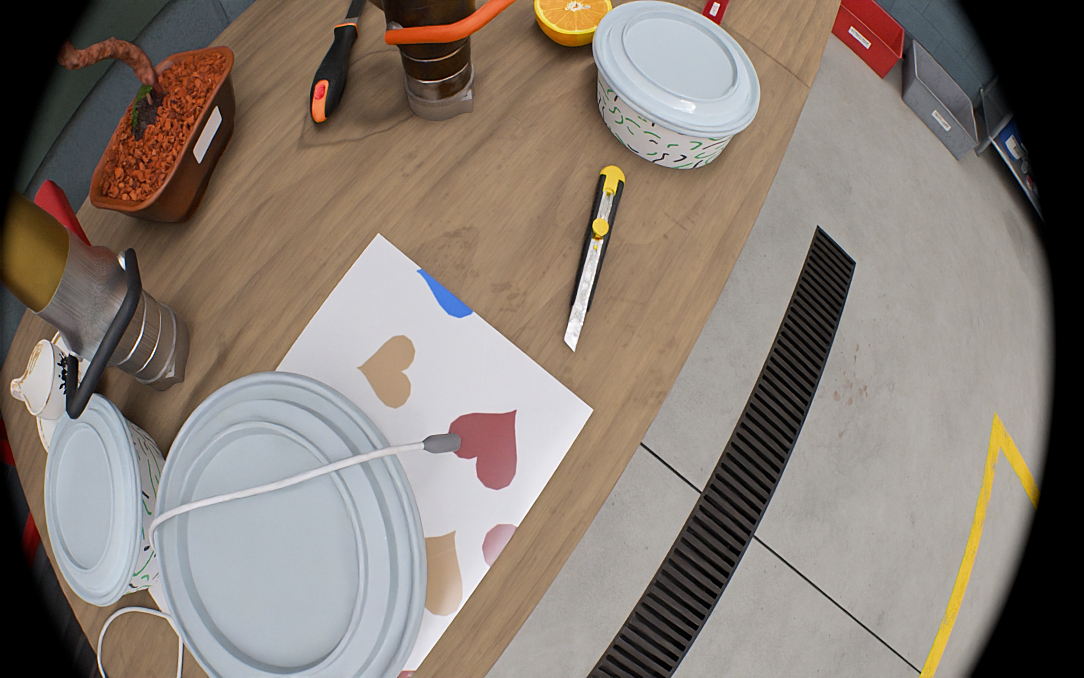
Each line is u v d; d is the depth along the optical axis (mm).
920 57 1690
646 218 375
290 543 230
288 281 354
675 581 1211
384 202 374
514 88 411
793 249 1405
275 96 410
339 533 233
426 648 282
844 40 1771
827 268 1394
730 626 1091
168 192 307
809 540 1153
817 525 1164
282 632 216
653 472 1207
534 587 299
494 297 353
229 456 240
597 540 1158
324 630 218
